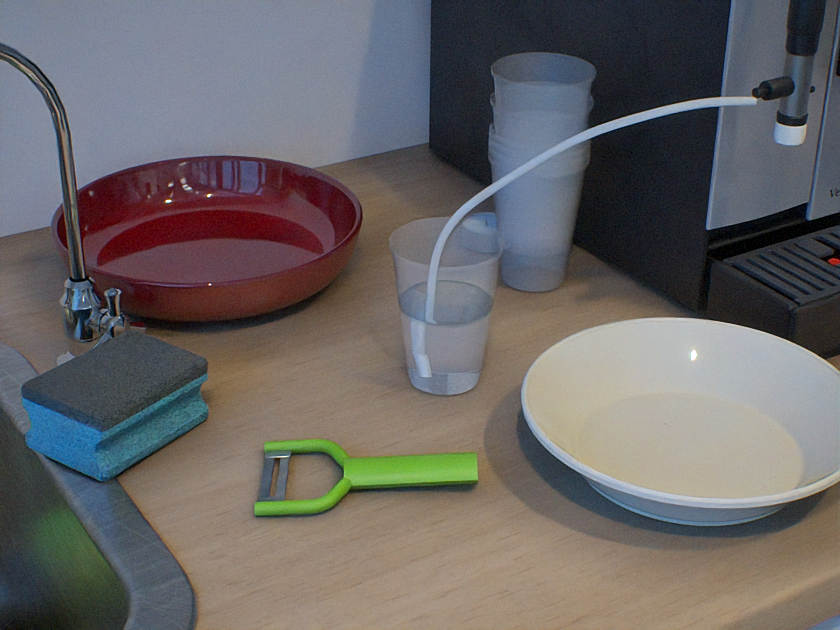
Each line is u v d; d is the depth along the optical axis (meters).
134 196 1.104
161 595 0.731
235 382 0.918
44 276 1.045
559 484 0.824
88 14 1.067
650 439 0.858
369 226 1.125
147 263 1.044
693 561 0.764
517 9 1.083
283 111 1.191
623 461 0.837
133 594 0.733
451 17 1.164
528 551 0.770
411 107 1.258
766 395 0.885
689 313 1.006
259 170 1.122
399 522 0.791
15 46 1.048
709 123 0.931
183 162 1.119
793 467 0.834
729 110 0.920
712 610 0.729
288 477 0.827
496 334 0.977
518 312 1.005
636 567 0.759
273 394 0.906
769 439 0.859
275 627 0.715
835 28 0.944
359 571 0.754
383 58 1.221
